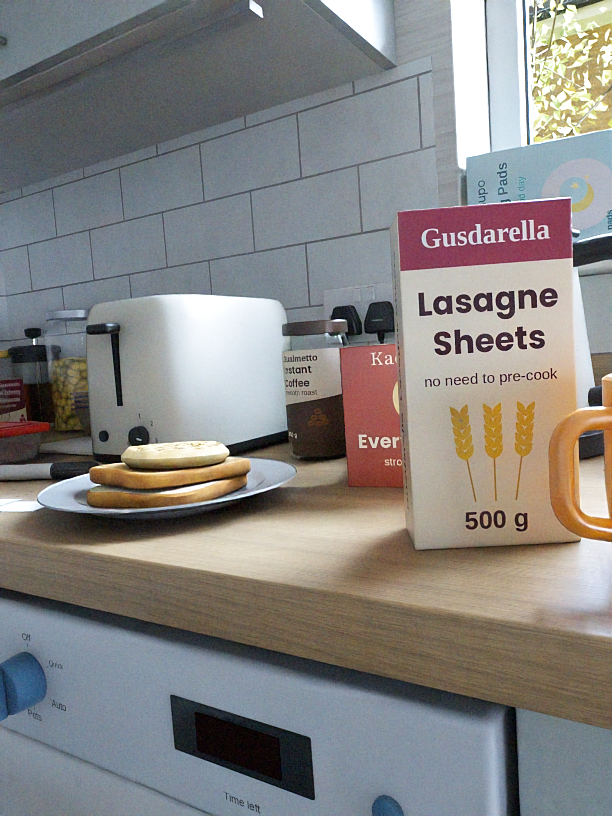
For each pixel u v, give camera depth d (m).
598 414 0.282
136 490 0.483
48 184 1.303
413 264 0.344
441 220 0.342
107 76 0.836
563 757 0.276
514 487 0.352
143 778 0.405
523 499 0.353
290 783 0.339
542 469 0.351
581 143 0.803
